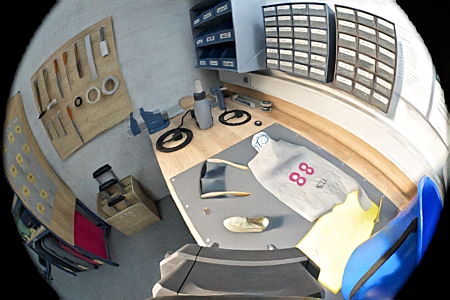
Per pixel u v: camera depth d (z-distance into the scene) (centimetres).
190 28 77.6
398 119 23.4
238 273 5.9
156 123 77.1
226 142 62.7
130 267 79.5
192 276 5.2
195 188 45.3
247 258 7.6
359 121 38.7
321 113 54.5
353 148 48.8
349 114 41.9
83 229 66.5
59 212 41.1
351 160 45.1
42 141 37.1
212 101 101.1
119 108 77.2
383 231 11.9
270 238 30.5
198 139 66.7
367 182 34.8
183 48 84.8
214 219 36.6
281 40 44.6
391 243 6.7
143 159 111.3
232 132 68.1
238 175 47.8
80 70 42.8
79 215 71.2
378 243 10.9
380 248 9.2
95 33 37.3
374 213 24.9
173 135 66.5
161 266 7.2
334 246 23.5
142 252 94.8
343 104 42.6
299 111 69.9
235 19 46.0
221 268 6.5
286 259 6.8
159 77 87.2
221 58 67.9
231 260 7.3
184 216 38.1
